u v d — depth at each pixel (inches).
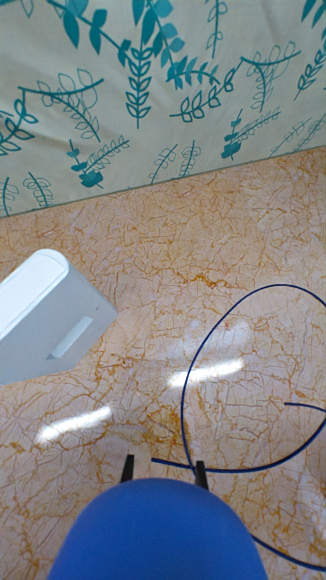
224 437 7.71
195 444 7.59
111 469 7.22
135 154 9.25
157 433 7.64
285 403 8.11
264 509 7.11
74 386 7.98
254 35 6.72
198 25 6.08
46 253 4.05
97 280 9.40
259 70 7.73
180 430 7.71
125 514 2.63
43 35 5.33
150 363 8.39
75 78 6.27
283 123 10.32
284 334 9.07
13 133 7.06
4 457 7.17
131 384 8.11
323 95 9.60
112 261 9.73
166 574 2.06
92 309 6.08
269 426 7.91
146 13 5.54
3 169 8.03
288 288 9.78
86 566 2.22
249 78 7.87
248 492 7.23
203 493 3.05
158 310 9.11
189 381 8.26
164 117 8.17
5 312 3.65
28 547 6.50
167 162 10.21
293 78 8.42
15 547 6.48
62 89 6.41
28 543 6.53
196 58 6.78
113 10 5.32
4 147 7.36
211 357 8.59
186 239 10.33
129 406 7.87
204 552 2.30
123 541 2.35
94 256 9.77
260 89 8.39
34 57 5.62
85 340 7.30
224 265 9.98
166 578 2.04
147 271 9.67
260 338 8.96
